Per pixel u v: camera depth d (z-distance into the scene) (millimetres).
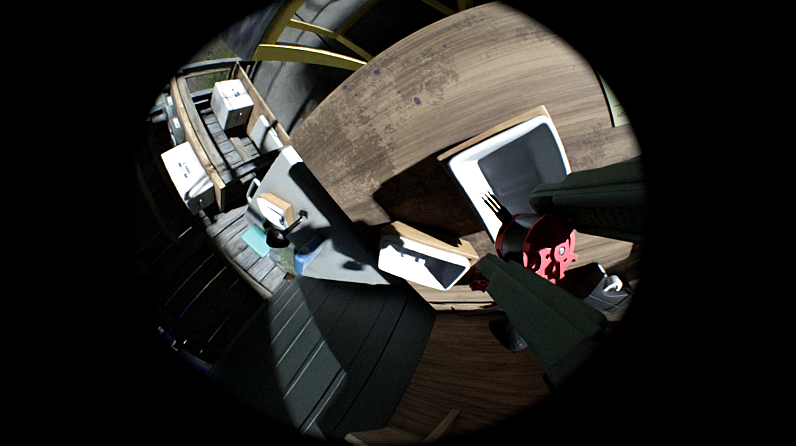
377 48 658
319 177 250
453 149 123
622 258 107
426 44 93
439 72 110
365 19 514
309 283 1022
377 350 409
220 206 854
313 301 814
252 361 494
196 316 598
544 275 56
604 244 121
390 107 149
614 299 98
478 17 56
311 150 221
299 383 342
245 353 566
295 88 986
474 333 308
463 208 193
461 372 232
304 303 834
